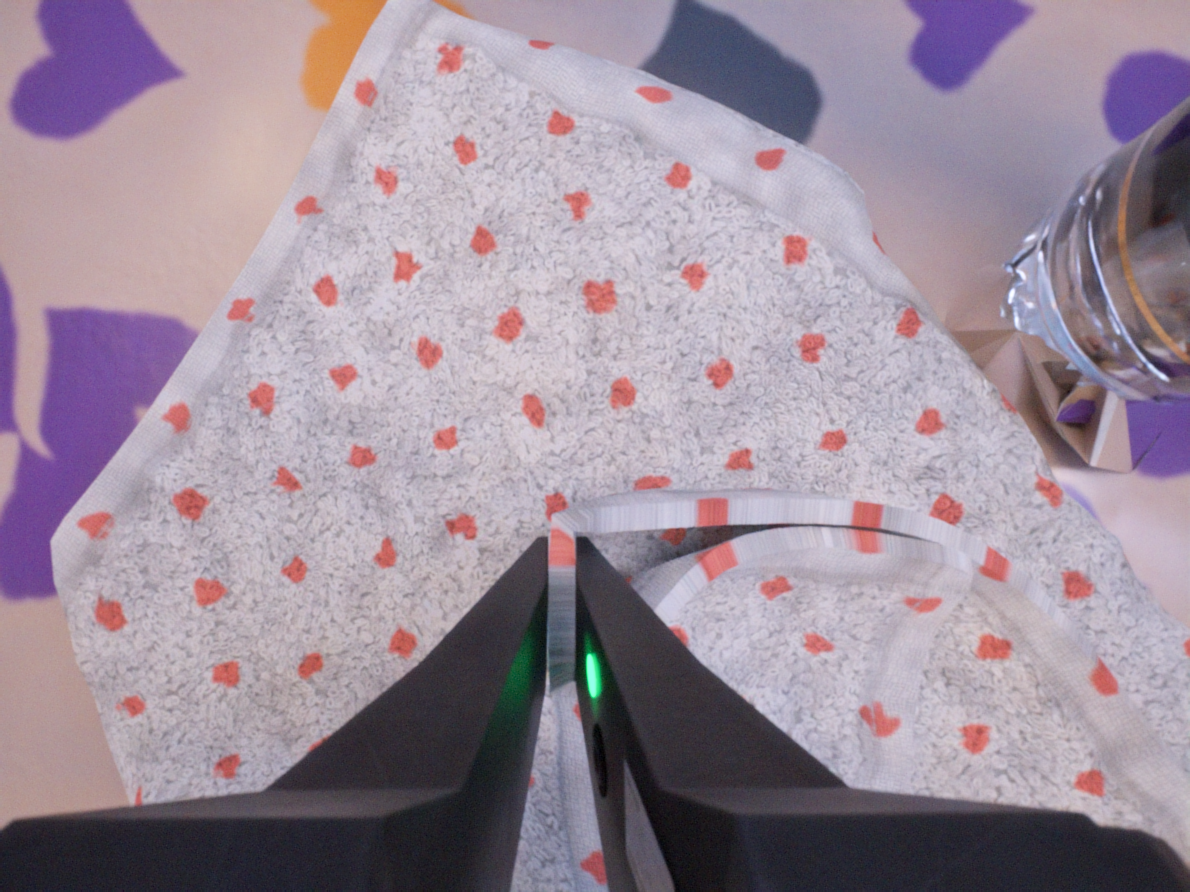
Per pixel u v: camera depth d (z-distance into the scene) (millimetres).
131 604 168
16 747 175
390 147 171
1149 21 180
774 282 156
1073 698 140
